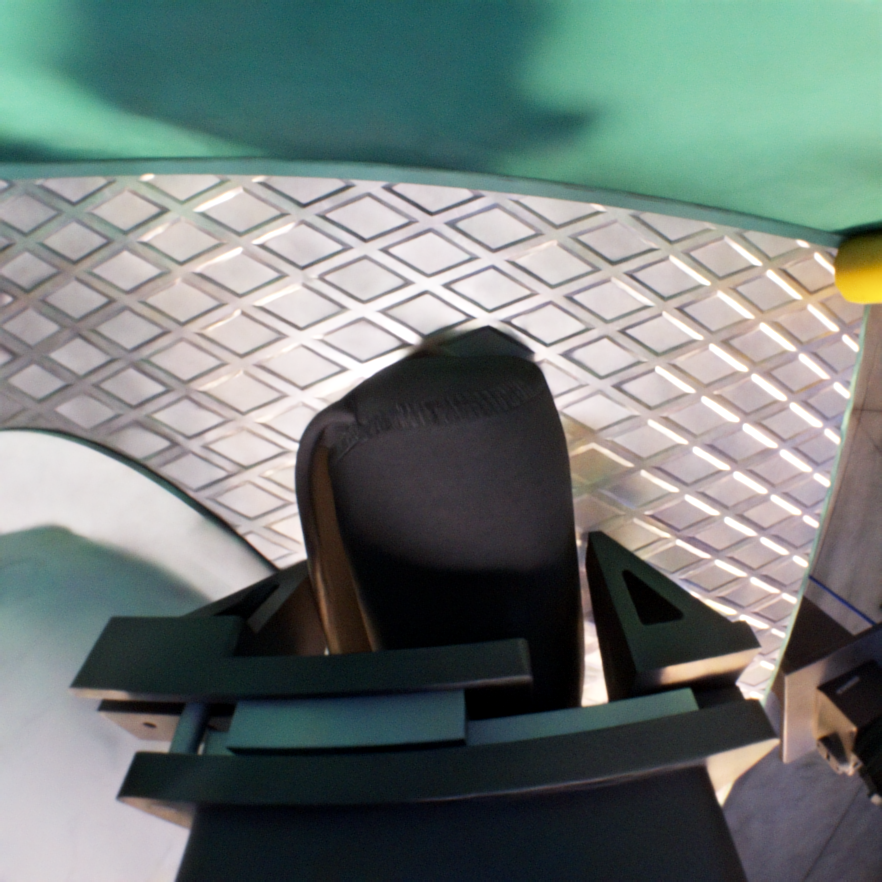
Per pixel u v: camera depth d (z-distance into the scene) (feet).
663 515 0.648
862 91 0.257
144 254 0.487
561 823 0.170
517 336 0.566
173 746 0.193
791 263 0.587
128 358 0.511
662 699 0.228
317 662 0.227
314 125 0.404
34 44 0.238
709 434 0.628
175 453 0.544
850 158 0.359
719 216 0.571
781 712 1.500
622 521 0.642
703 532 0.664
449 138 0.430
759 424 0.635
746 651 0.302
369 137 0.433
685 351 0.596
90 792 0.293
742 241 0.572
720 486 0.650
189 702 0.212
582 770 0.180
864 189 0.420
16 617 0.351
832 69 0.242
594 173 0.497
